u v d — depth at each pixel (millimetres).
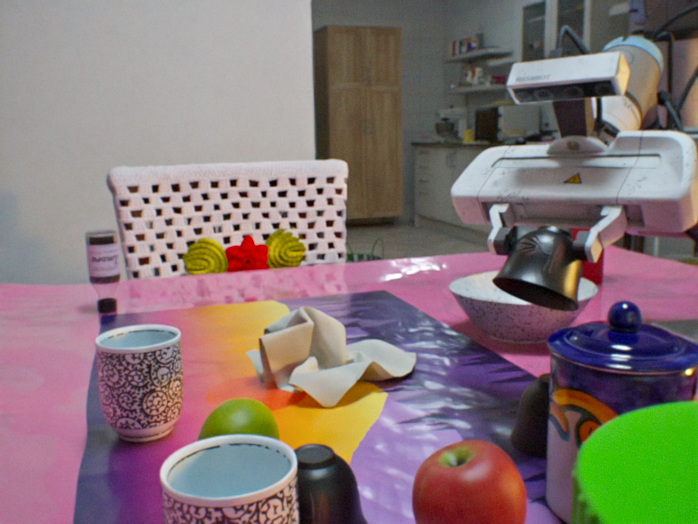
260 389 702
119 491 506
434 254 5780
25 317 982
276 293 1121
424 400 665
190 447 381
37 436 604
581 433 432
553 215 581
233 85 2025
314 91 7312
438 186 6745
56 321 974
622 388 413
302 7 2047
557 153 597
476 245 6184
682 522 159
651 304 1010
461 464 418
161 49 1948
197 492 387
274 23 2031
